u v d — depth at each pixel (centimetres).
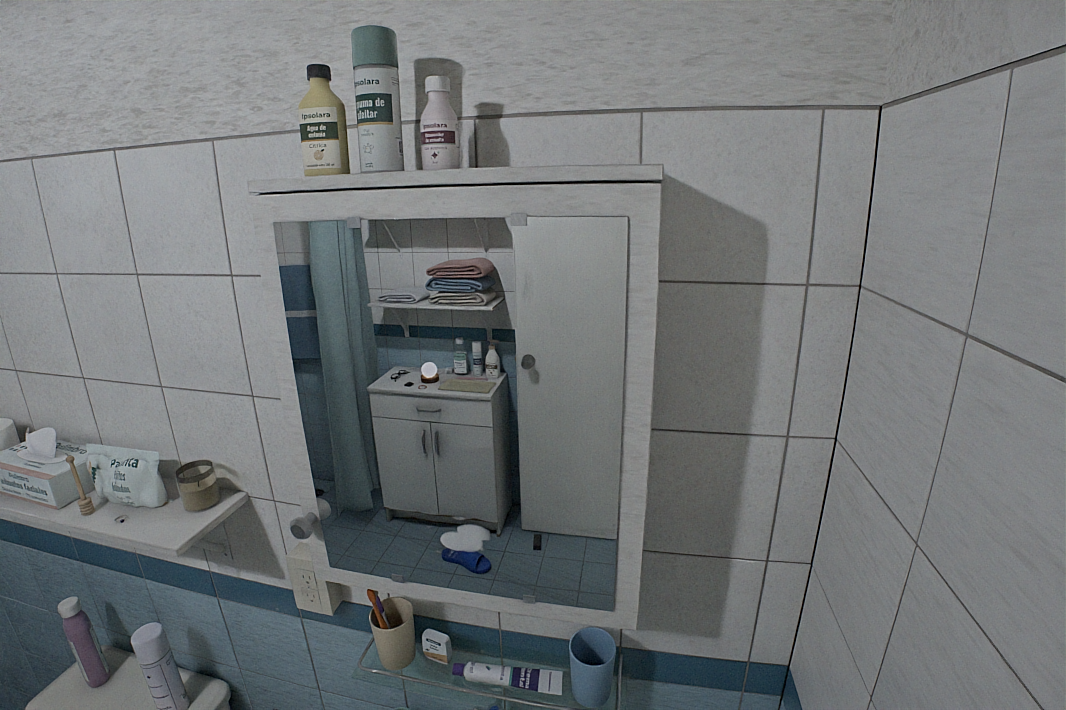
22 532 104.3
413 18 59.0
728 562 68.5
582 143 58.4
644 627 74.3
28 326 86.1
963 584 34.9
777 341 59.6
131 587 99.8
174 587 96.4
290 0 61.3
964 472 35.9
